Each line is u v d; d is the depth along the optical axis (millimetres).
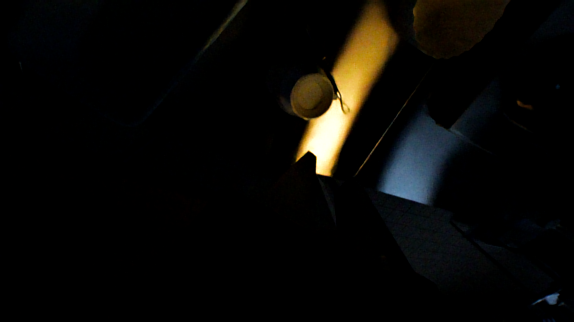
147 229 406
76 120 1084
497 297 4796
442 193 554
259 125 347
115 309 1680
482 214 659
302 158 91
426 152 455
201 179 1437
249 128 347
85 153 332
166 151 1273
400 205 2040
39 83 261
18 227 350
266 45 283
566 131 258
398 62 329
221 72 291
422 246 2630
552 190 653
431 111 395
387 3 280
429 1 288
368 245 68
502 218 700
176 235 431
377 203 1955
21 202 326
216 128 336
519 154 519
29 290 263
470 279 3711
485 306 4093
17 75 252
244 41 275
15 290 254
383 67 330
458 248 2864
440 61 341
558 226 750
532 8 303
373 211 87
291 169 77
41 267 283
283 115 345
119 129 1149
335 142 395
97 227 366
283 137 369
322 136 382
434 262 2987
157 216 392
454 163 493
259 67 297
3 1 216
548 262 2495
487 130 389
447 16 289
